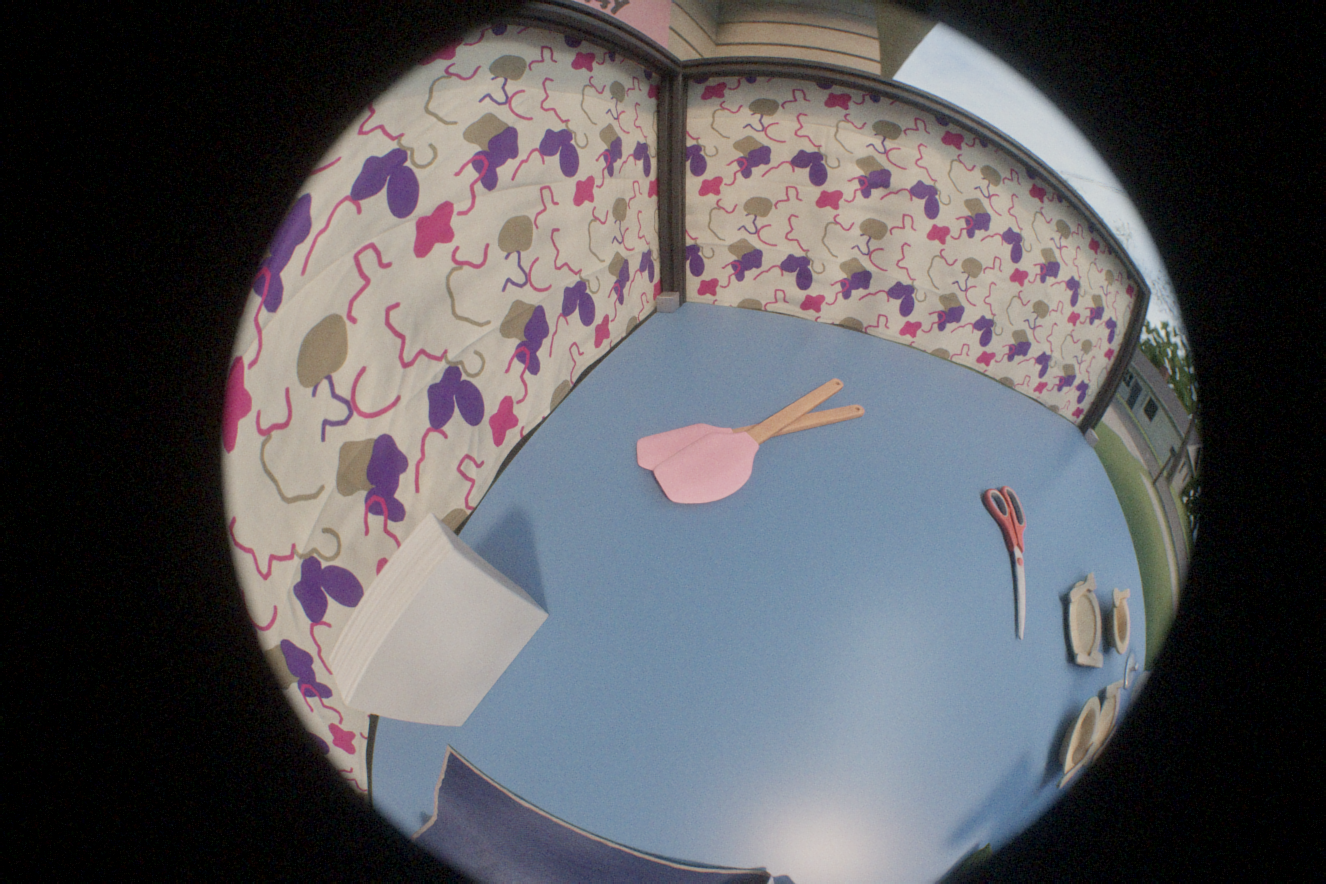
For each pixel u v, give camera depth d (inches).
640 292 20.68
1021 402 18.18
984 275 14.83
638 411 14.49
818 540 10.07
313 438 3.02
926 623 7.64
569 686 6.43
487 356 9.83
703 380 16.37
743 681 6.93
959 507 10.85
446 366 7.94
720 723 6.06
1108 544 7.40
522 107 4.43
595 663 7.04
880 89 6.51
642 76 8.22
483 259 7.67
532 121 5.48
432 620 3.86
